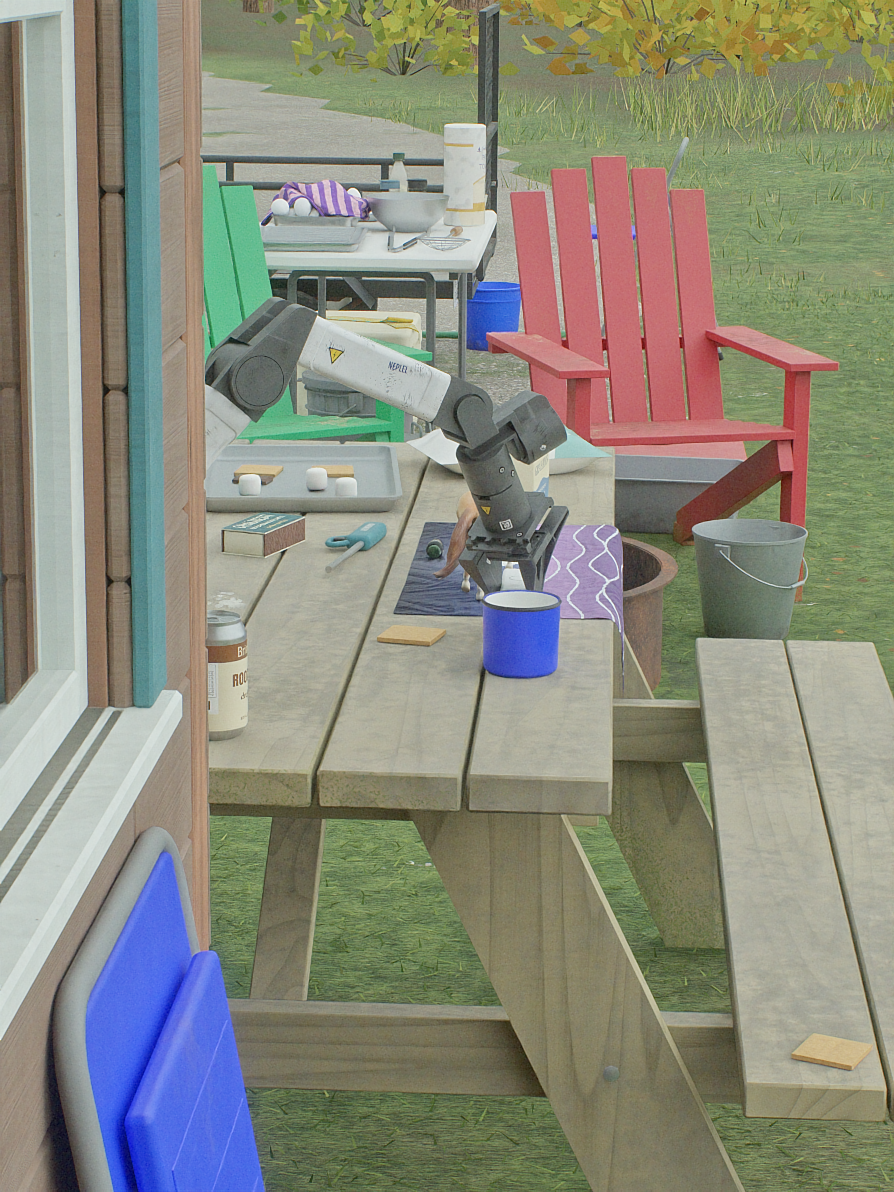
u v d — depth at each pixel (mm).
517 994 2963
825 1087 2752
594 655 3152
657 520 7384
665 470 7665
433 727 2859
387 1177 3552
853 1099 2753
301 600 3397
